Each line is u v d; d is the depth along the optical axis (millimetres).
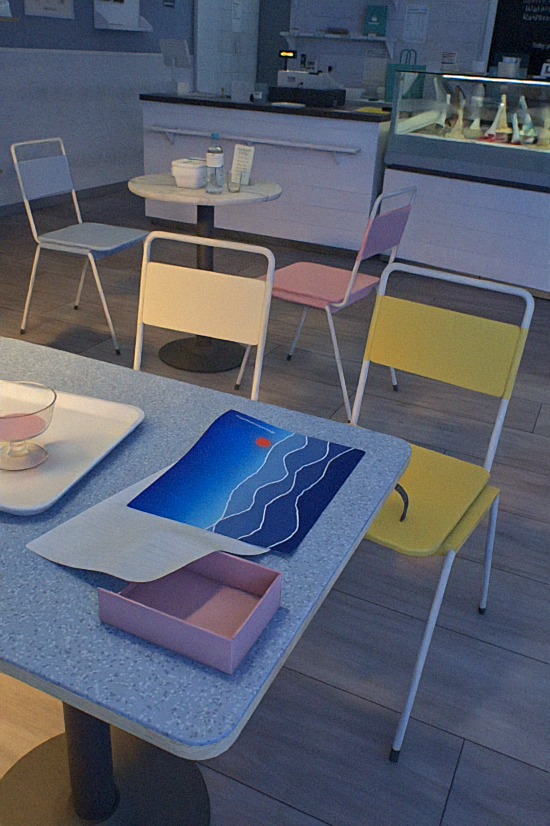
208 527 845
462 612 1844
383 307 1656
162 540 754
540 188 4100
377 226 2500
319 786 1385
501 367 1537
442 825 1328
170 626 660
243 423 1060
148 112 5181
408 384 3115
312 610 749
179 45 5074
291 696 1575
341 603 1850
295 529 855
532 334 3781
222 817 1319
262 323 1722
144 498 896
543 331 3833
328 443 1049
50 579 755
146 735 610
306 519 874
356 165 4689
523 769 1443
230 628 700
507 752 1477
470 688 1622
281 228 5083
